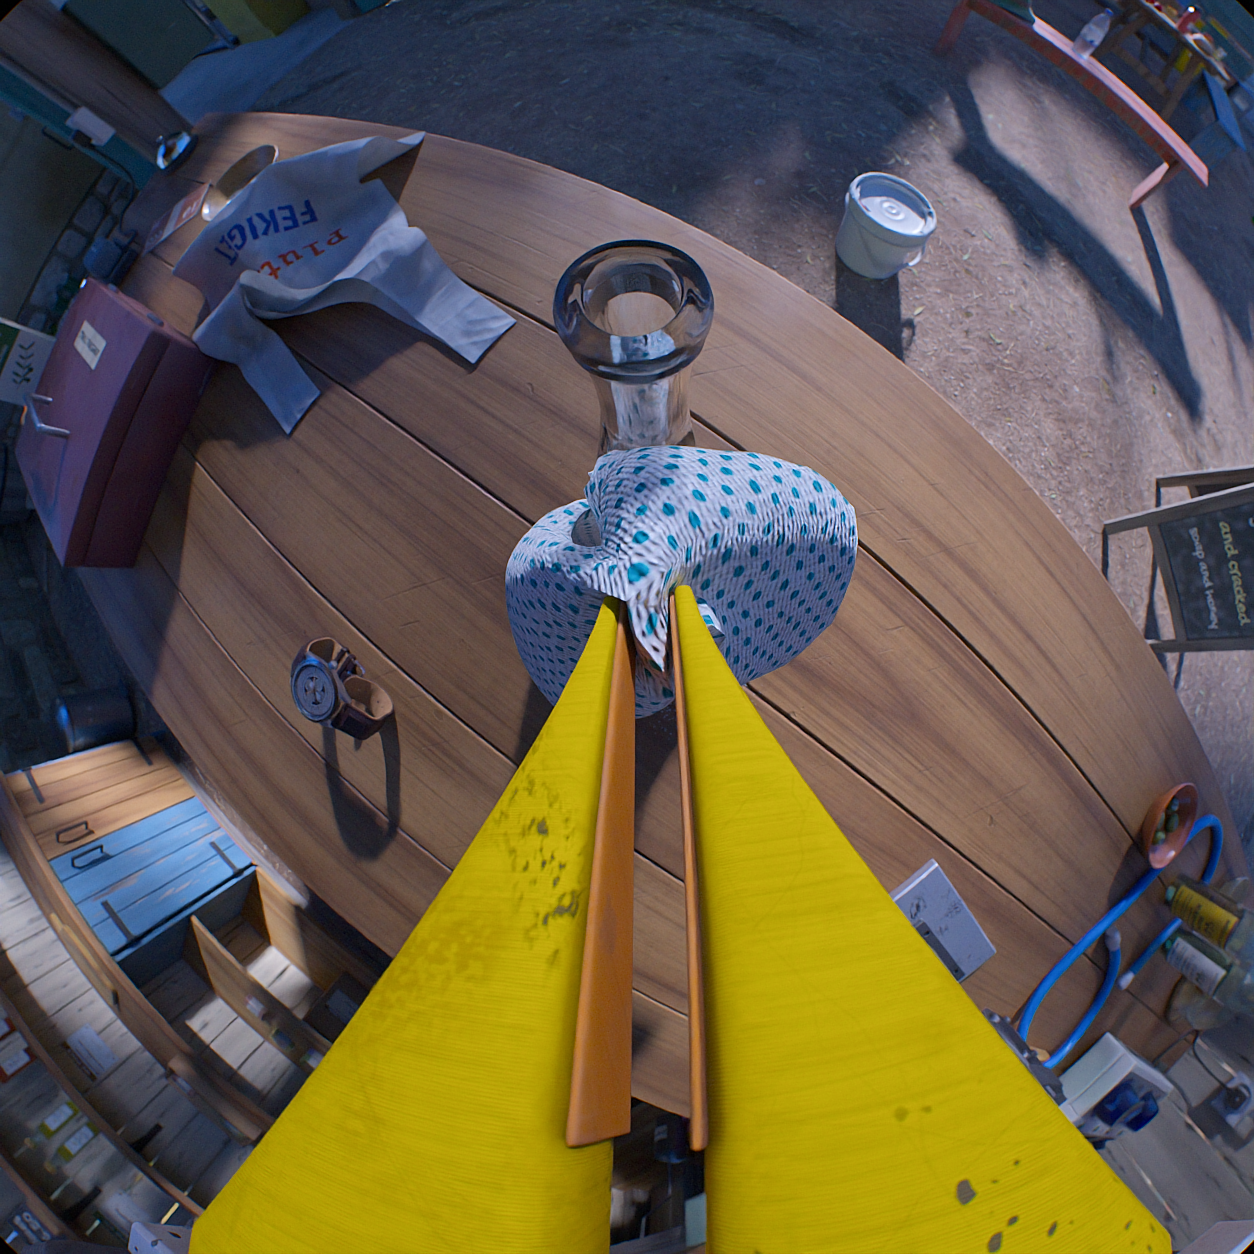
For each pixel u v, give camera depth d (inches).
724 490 4.18
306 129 11.63
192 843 44.75
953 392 43.95
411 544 12.32
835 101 40.99
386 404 12.13
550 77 43.82
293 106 46.57
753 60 41.15
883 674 11.62
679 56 42.04
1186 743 10.68
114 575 13.54
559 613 4.88
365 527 12.39
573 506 7.16
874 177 33.87
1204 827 10.22
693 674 2.78
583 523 7.76
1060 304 41.05
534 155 45.27
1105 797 11.17
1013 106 36.78
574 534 8.93
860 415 11.21
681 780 2.17
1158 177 26.51
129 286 12.83
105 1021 22.72
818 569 5.26
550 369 11.74
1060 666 11.13
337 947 50.69
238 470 12.66
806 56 40.16
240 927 50.55
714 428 11.56
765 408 11.41
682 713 2.56
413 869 13.00
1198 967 8.20
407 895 13.10
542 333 11.68
